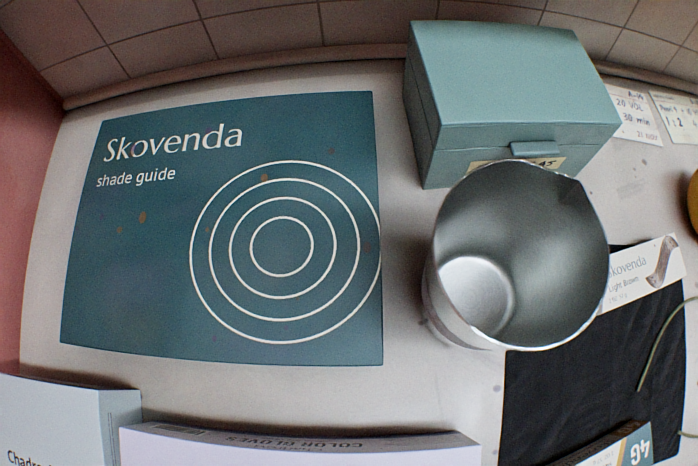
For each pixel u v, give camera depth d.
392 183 0.321
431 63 0.243
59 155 0.365
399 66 0.361
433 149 0.259
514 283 0.274
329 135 0.306
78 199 0.342
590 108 0.226
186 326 0.266
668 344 0.252
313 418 0.267
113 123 0.333
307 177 0.296
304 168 0.299
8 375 0.226
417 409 0.264
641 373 0.248
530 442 0.245
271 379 0.278
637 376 0.248
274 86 0.363
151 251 0.287
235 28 0.327
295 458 0.203
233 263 0.279
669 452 0.217
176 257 0.283
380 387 0.271
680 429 0.223
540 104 0.229
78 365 0.289
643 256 0.252
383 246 0.304
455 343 0.232
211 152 0.310
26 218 0.346
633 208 0.297
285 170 0.299
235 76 0.372
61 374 0.286
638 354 0.254
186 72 0.366
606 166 0.313
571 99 0.229
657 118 0.328
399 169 0.324
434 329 0.250
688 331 0.253
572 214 0.183
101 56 0.329
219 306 0.269
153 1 0.278
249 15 0.313
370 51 0.356
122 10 0.279
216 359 0.258
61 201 0.344
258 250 0.280
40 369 0.288
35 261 0.325
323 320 0.262
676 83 0.332
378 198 0.287
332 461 0.201
